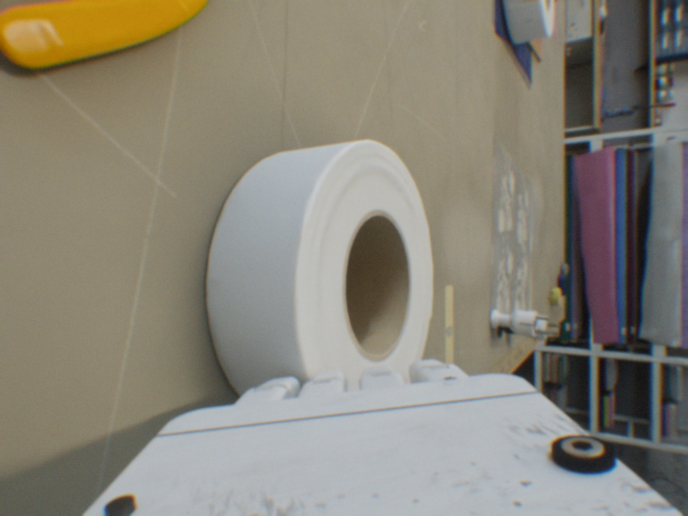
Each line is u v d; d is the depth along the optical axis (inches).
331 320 8.49
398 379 5.91
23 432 6.10
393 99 15.64
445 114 20.05
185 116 8.32
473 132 23.64
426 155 18.18
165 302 7.97
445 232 20.07
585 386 156.01
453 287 20.99
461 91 21.95
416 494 2.54
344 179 8.86
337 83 12.64
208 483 2.94
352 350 9.11
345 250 8.93
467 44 22.75
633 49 147.29
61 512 6.51
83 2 6.36
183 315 8.29
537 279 40.10
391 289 11.76
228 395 9.22
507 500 2.39
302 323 7.74
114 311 7.18
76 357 6.68
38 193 6.25
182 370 8.27
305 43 11.39
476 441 3.04
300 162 9.00
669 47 142.51
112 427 7.15
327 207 8.37
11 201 5.98
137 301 7.51
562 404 144.37
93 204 6.89
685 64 140.56
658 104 139.15
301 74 11.26
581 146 155.30
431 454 2.95
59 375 6.49
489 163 26.34
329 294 8.44
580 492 2.37
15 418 6.02
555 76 49.66
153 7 7.25
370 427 3.46
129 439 7.39
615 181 134.76
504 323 26.20
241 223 8.55
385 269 11.83
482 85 25.07
